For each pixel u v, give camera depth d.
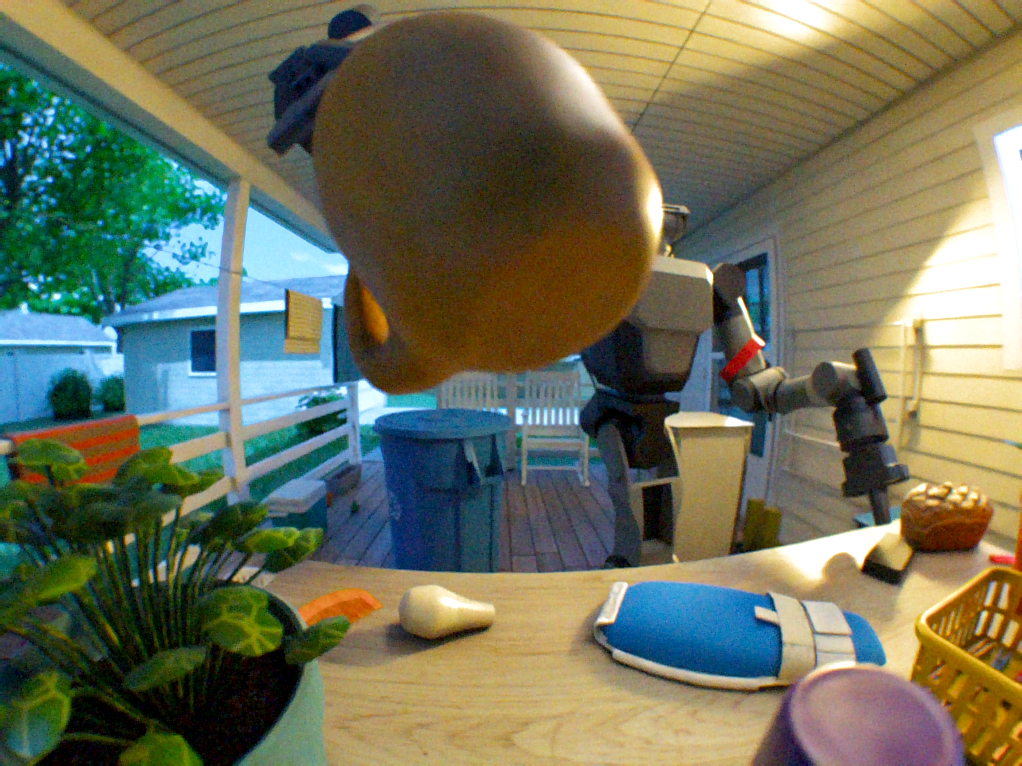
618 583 0.407
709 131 1.605
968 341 0.840
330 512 2.550
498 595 0.424
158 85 0.972
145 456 0.135
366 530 2.309
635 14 0.939
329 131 0.075
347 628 0.128
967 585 0.180
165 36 0.769
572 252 0.064
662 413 0.785
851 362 1.483
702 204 2.553
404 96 0.060
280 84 0.127
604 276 0.073
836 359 1.589
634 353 0.729
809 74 1.011
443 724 0.231
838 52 0.840
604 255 0.067
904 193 1.044
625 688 0.266
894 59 0.747
